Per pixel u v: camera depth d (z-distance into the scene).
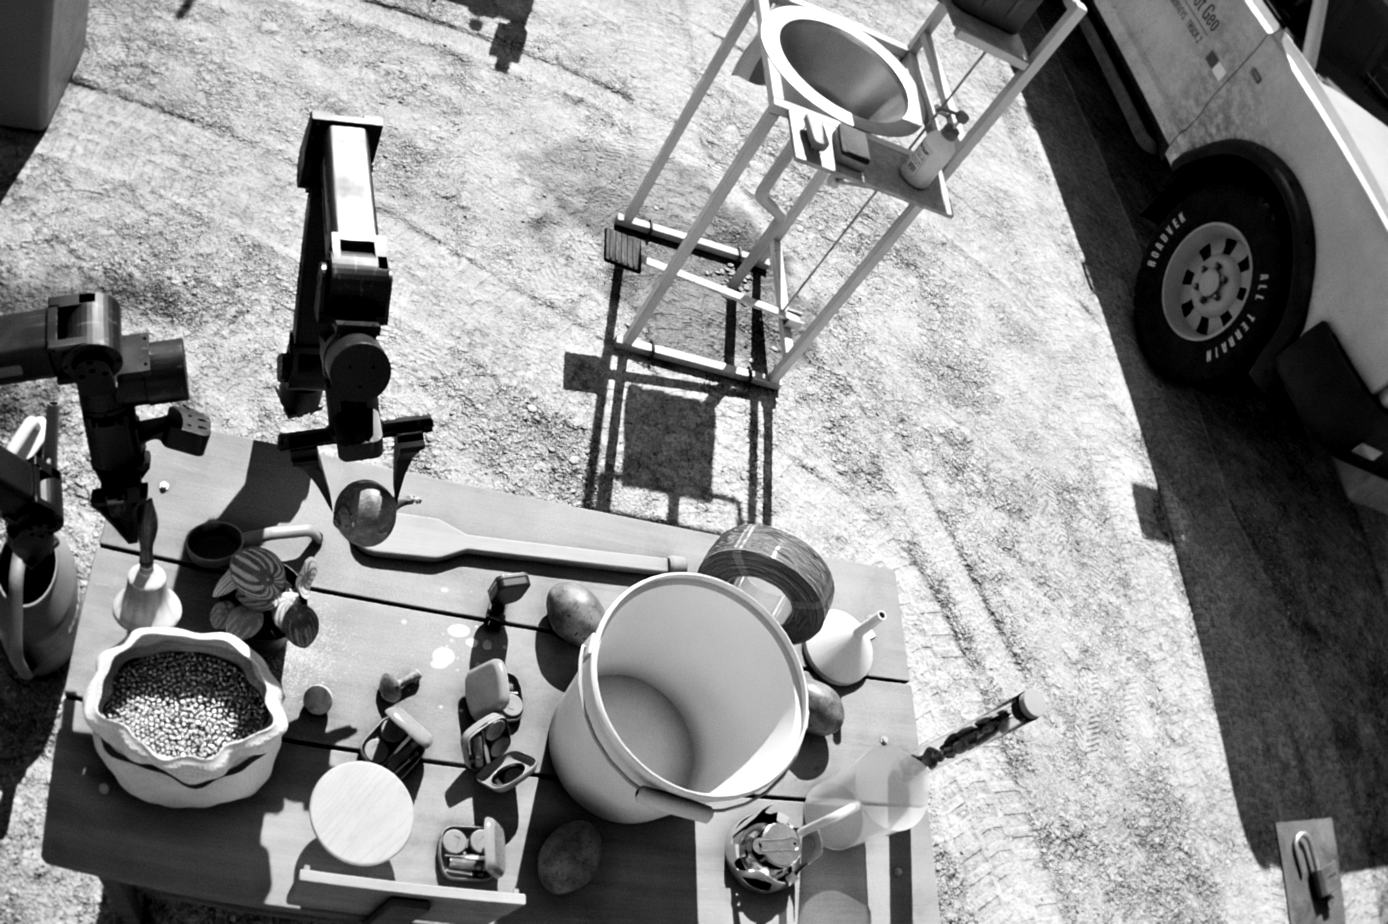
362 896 0.973
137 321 2.115
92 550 1.827
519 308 2.604
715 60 2.463
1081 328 3.711
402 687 1.267
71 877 1.504
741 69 2.579
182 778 0.940
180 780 0.948
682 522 2.476
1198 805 2.727
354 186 1.095
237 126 2.516
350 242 1.046
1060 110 4.687
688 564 1.553
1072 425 3.369
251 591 1.108
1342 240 2.948
